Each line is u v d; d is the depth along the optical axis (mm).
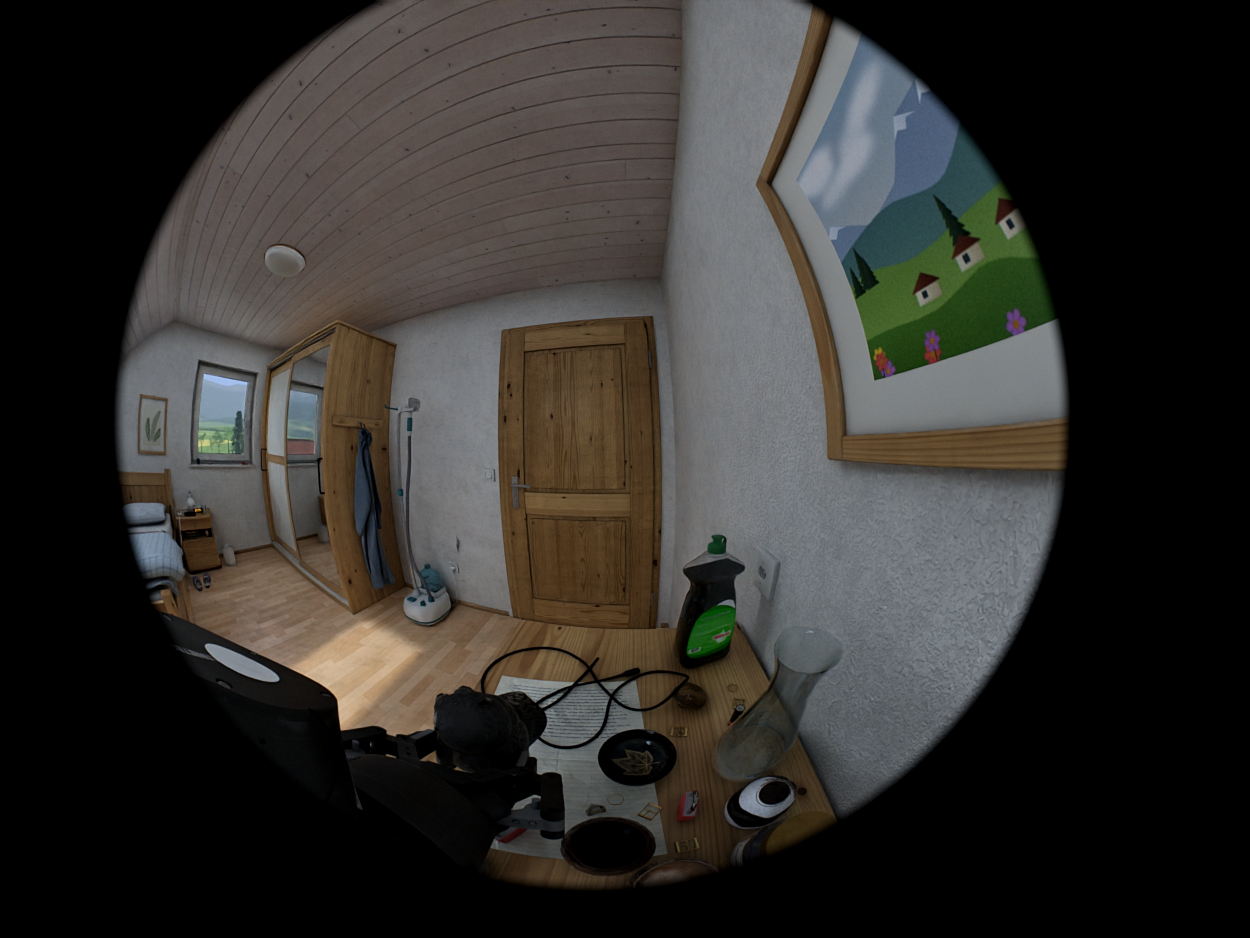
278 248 573
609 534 1514
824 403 266
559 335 1648
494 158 662
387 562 1598
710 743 153
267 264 590
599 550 1514
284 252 618
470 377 1751
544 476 1595
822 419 272
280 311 1114
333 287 1166
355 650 784
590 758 155
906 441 119
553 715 238
